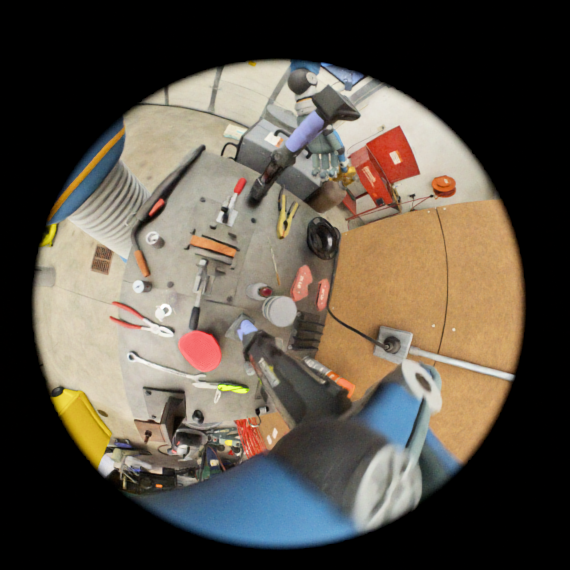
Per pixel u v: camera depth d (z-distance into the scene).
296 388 0.088
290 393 0.093
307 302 0.480
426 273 0.247
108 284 0.532
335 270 0.548
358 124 0.486
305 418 0.067
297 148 0.140
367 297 0.431
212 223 0.258
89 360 0.396
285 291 0.422
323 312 0.537
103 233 0.201
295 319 0.452
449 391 0.122
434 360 0.189
